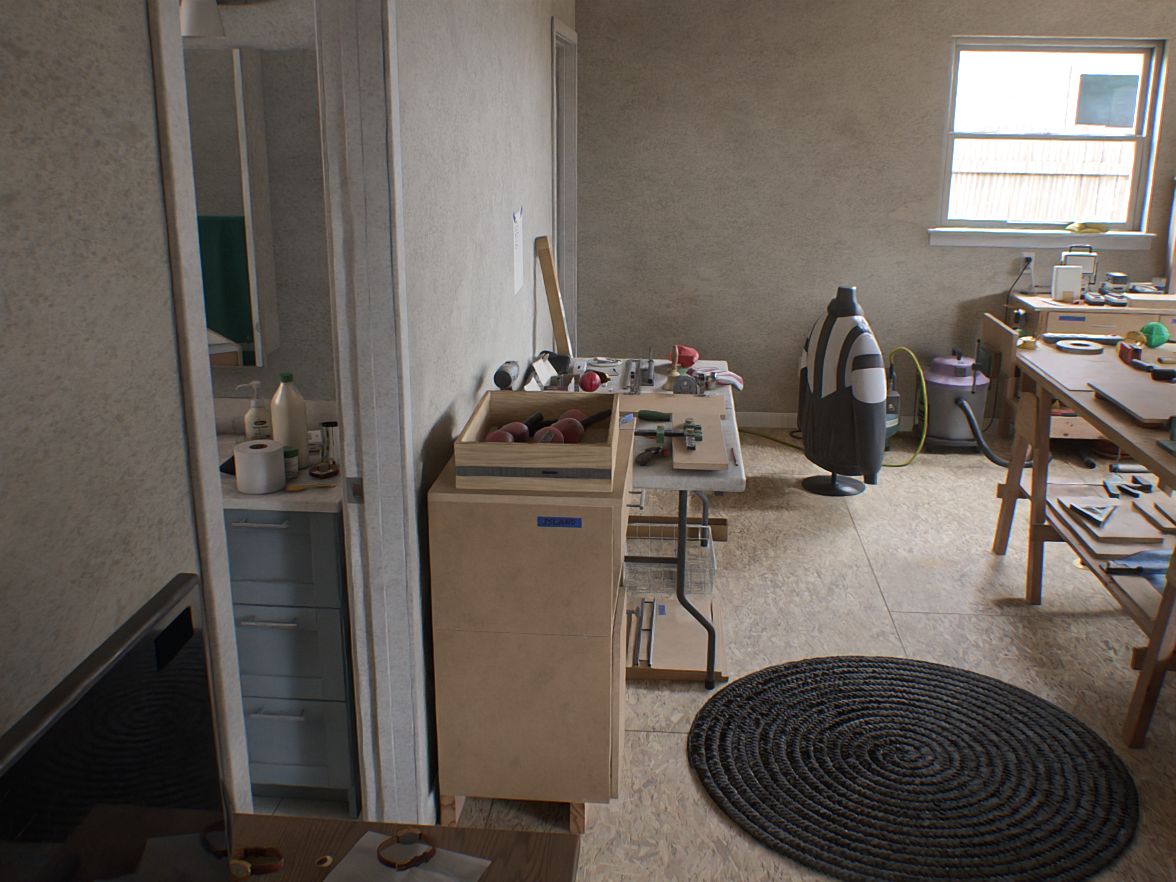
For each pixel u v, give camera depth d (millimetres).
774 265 6056
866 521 4859
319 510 2527
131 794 904
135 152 1193
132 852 907
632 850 2686
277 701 2697
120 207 1165
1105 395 3373
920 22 5647
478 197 3213
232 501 2540
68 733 806
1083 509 3930
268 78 2792
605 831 2757
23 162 988
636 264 6119
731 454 3291
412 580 2475
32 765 760
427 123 2551
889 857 2644
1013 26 5613
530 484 2538
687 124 5888
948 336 6083
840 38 5703
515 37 3808
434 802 2767
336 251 2272
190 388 1325
